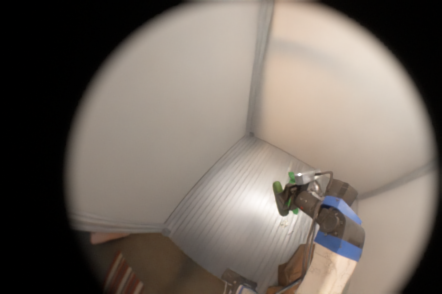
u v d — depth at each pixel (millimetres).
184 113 273
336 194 163
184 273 740
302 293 85
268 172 699
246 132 857
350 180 635
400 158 250
